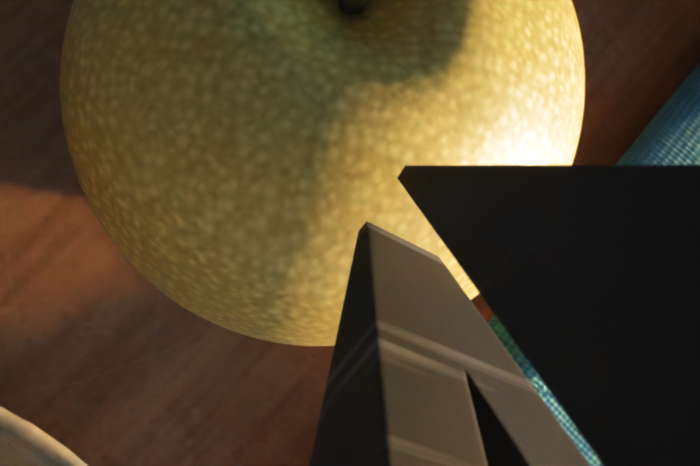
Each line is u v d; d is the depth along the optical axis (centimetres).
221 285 8.6
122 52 8.0
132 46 7.9
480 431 5.8
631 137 16.7
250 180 7.6
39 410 13.3
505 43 8.1
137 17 7.9
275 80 7.4
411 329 6.0
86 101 8.4
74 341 13.6
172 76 7.6
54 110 13.9
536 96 8.4
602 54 16.7
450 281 7.3
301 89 7.4
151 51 7.8
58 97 14.0
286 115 7.4
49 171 13.8
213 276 8.5
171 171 7.8
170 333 14.0
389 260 6.7
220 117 7.5
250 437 14.1
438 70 7.7
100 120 8.2
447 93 7.7
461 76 7.8
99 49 8.2
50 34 14.1
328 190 7.6
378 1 8.4
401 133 7.5
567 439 6.2
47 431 13.3
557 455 5.8
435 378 5.6
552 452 5.8
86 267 13.8
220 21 7.6
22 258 13.5
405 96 7.6
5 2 13.9
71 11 9.1
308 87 7.4
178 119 7.6
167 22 7.7
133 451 13.6
